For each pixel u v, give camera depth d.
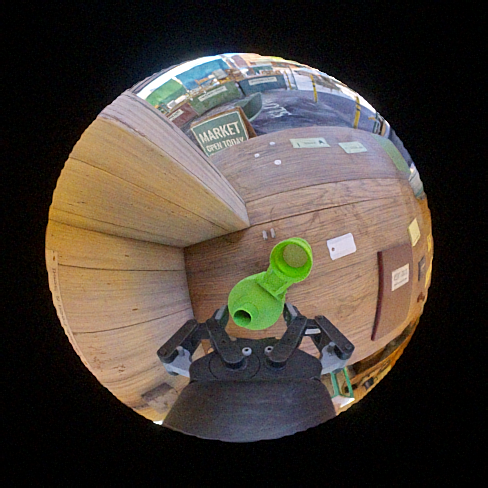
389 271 0.170
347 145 0.253
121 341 0.140
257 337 0.319
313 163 0.313
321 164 0.302
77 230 0.100
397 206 0.167
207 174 0.180
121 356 0.115
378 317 0.166
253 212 0.371
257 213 0.366
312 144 0.315
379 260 0.202
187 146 0.132
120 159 0.065
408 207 0.127
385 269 0.178
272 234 0.324
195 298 0.413
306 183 0.319
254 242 0.360
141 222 0.206
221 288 0.381
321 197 0.299
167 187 0.142
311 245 0.301
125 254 0.233
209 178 0.184
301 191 0.323
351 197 0.259
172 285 0.368
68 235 0.073
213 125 0.735
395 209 0.174
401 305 0.113
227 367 0.050
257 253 0.354
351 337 0.205
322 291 0.274
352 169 0.254
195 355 0.334
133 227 0.212
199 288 0.411
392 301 0.144
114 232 0.198
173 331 0.303
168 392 0.131
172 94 1.964
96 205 0.099
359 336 0.192
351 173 0.257
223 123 0.710
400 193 0.148
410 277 0.107
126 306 0.198
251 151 0.405
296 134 0.341
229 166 0.430
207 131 0.801
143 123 0.054
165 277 0.349
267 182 0.366
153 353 0.203
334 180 0.284
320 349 0.066
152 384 0.131
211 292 0.392
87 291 0.108
